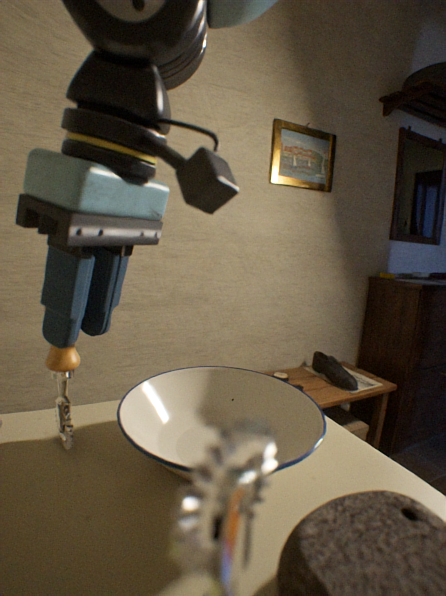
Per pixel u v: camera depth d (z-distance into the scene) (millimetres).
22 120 964
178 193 1222
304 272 1549
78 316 233
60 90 994
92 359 1188
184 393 340
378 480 258
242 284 1411
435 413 1732
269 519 217
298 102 1378
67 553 183
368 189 1639
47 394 1139
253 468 92
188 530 69
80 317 237
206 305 1352
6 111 943
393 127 1652
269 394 337
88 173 181
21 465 249
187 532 71
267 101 1315
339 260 1633
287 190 1429
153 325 1267
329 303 1654
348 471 270
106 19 166
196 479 70
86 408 348
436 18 1637
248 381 353
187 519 70
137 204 229
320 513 172
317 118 1434
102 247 254
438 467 1553
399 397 1567
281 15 1274
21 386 1096
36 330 1090
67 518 205
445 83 1438
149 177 221
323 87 1421
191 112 1190
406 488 249
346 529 163
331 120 1469
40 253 1057
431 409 1703
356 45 1462
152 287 1239
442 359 1666
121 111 189
